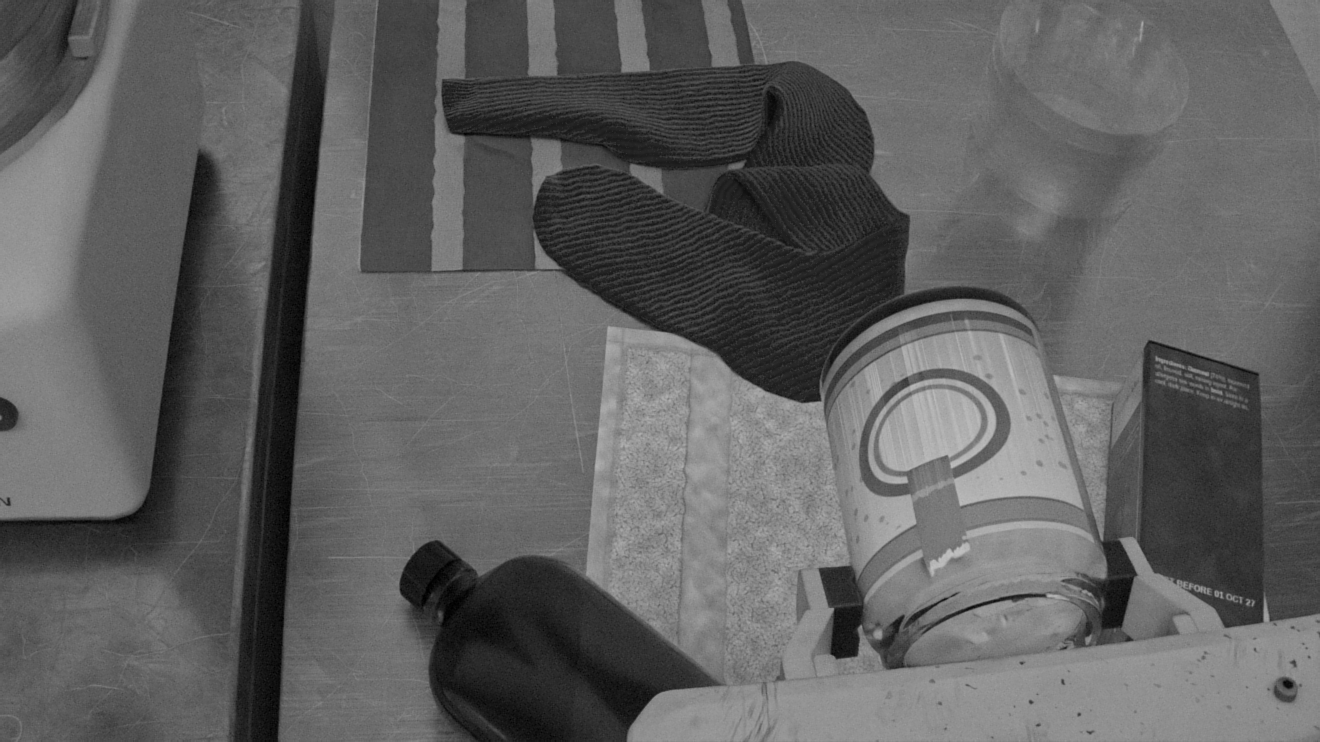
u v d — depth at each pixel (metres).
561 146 0.823
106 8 0.560
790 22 0.907
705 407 0.726
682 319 0.752
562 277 0.770
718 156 0.825
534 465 0.702
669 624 0.655
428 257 0.768
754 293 0.758
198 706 0.602
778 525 0.691
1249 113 0.912
